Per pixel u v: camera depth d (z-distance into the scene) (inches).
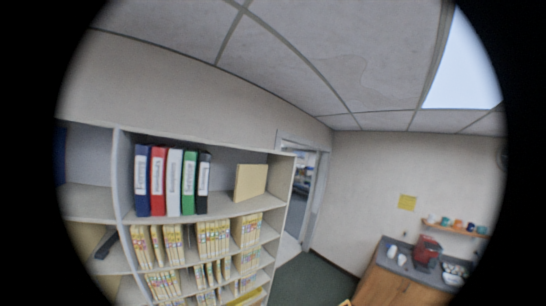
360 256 48.37
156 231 12.16
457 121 18.88
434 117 23.83
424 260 21.52
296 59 21.78
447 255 17.75
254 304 26.00
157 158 12.97
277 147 43.40
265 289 31.15
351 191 62.15
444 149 29.20
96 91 9.12
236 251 21.36
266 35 16.38
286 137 46.01
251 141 36.71
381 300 21.81
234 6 10.66
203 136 27.11
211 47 19.24
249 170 28.80
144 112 17.24
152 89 17.59
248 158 35.93
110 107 11.93
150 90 17.33
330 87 29.41
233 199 27.11
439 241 22.94
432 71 11.51
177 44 16.87
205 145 27.20
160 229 14.45
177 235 13.82
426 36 7.32
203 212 17.78
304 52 19.39
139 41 12.71
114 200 7.85
